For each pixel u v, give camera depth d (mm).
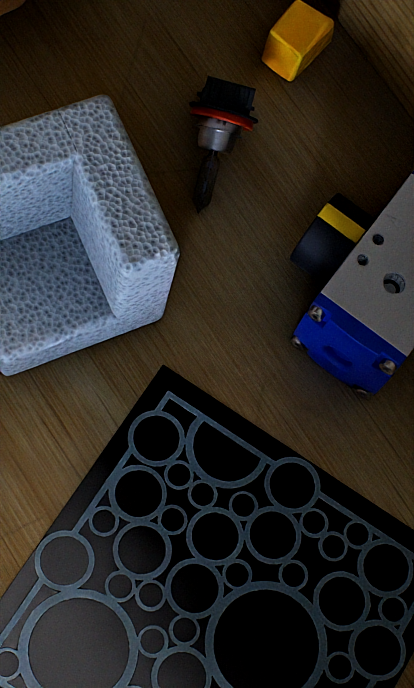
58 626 467
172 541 484
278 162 549
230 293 524
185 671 468
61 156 451
